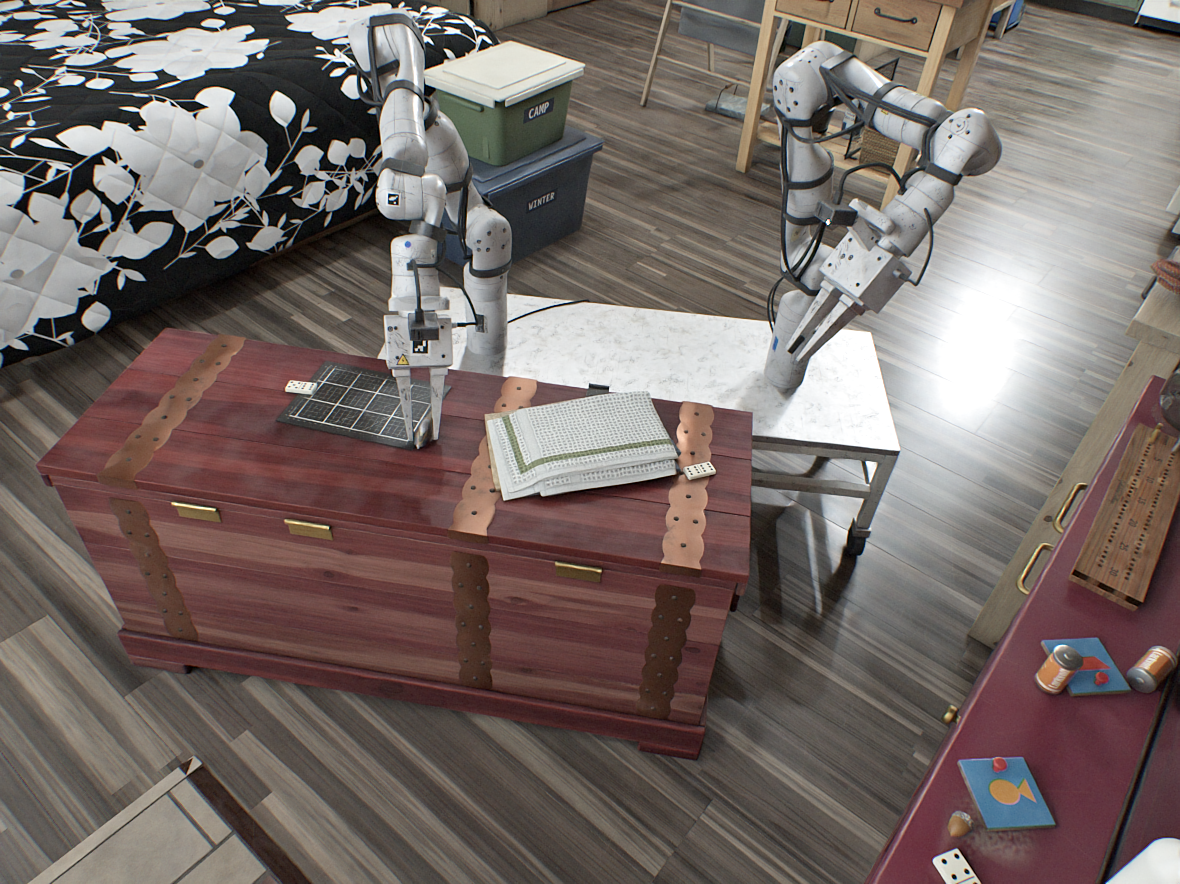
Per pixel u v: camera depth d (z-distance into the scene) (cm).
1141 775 78.5
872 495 185.6
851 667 175.3
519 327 201.0
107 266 219.6
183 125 219.6
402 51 137.1
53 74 229.6
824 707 168.0
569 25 483.5
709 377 191.2
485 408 148.4
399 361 133.8
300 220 258.4
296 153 247.4
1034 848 72.8
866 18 291.0
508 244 176.9
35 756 150.8
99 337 241.4
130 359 234.9
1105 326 280.2
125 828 141.5
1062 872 71.4
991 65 477.5
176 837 140.9
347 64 251.9
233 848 140.1
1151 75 481.3
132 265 224.4
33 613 172.5
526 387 153.3
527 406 149.4
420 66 139.7
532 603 135.8
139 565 144.7
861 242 123.9
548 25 481.0
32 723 155.2
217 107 225.7
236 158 232.9
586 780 153.7
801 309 175.7
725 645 177.3
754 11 361.3
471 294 182.3
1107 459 111.7
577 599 133.5
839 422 182.3
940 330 272.1
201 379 149.1
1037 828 74.0
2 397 220.0
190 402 144.4
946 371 255.6
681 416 150.1
